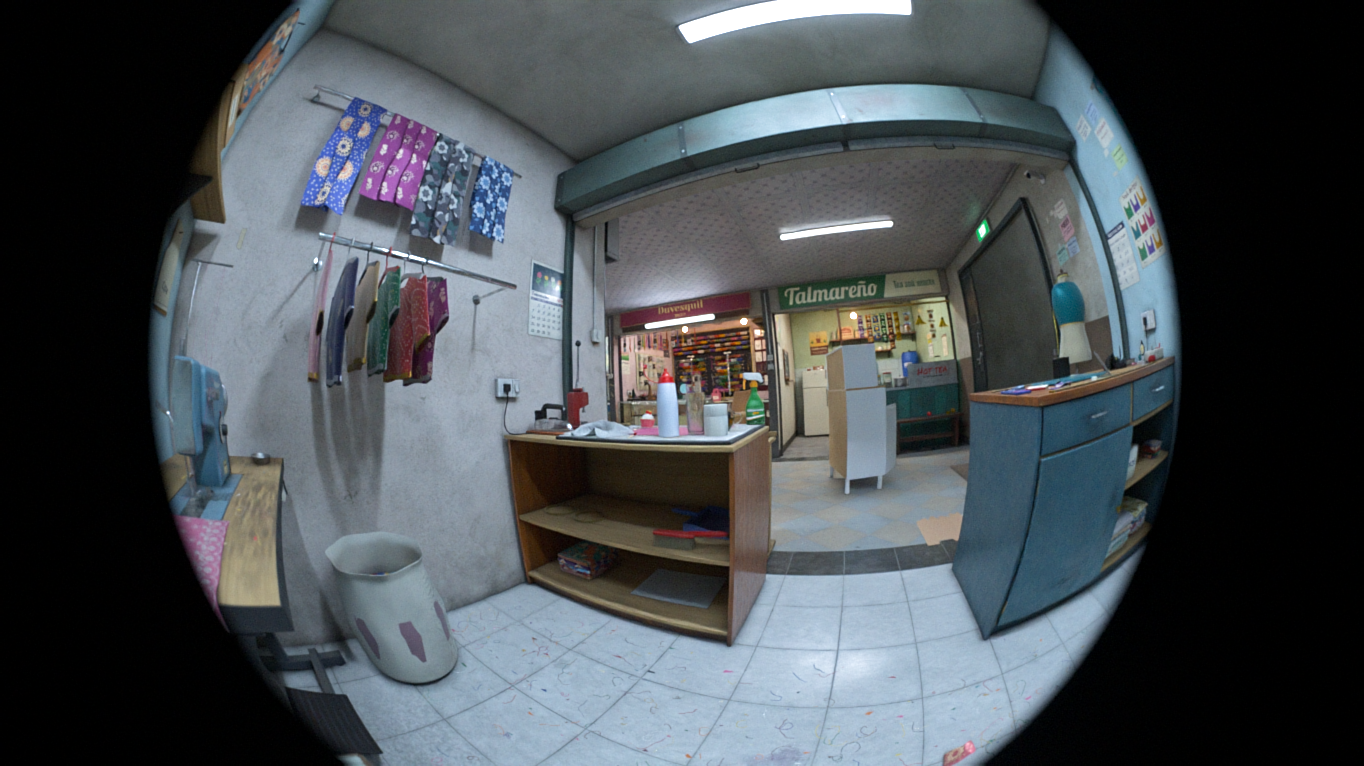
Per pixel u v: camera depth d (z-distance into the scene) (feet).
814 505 7.961
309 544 1.751
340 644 1.404
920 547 4.248
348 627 1.703
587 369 6.945
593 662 2.753
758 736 1.451
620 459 6.018
